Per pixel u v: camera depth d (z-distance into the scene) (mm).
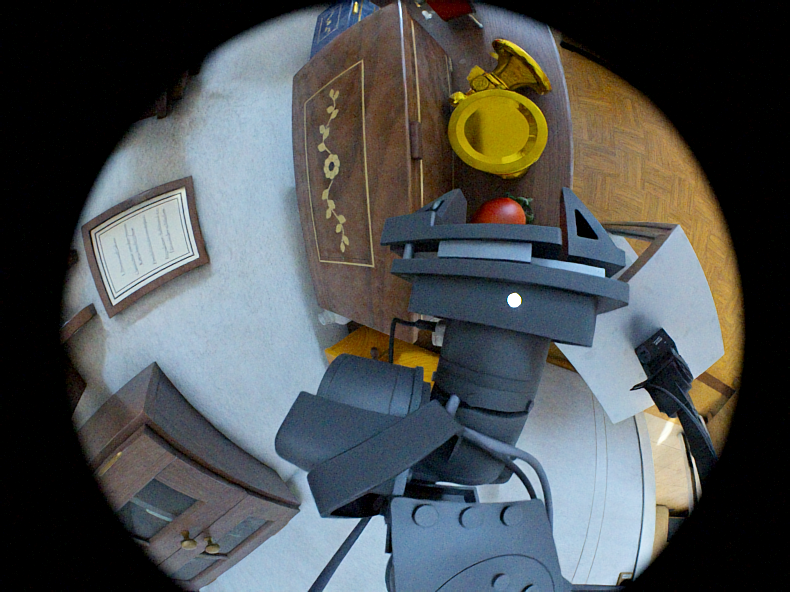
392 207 142
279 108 153
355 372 88
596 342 312
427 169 140
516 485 435
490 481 74
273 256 304
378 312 221
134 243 77
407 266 86
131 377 104
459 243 74
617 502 223
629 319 236
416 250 99
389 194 137
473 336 75
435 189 161
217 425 265
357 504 73
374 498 89
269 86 105
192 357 213
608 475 328
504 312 65
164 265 133
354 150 127
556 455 483
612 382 307
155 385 124
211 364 248
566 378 789
